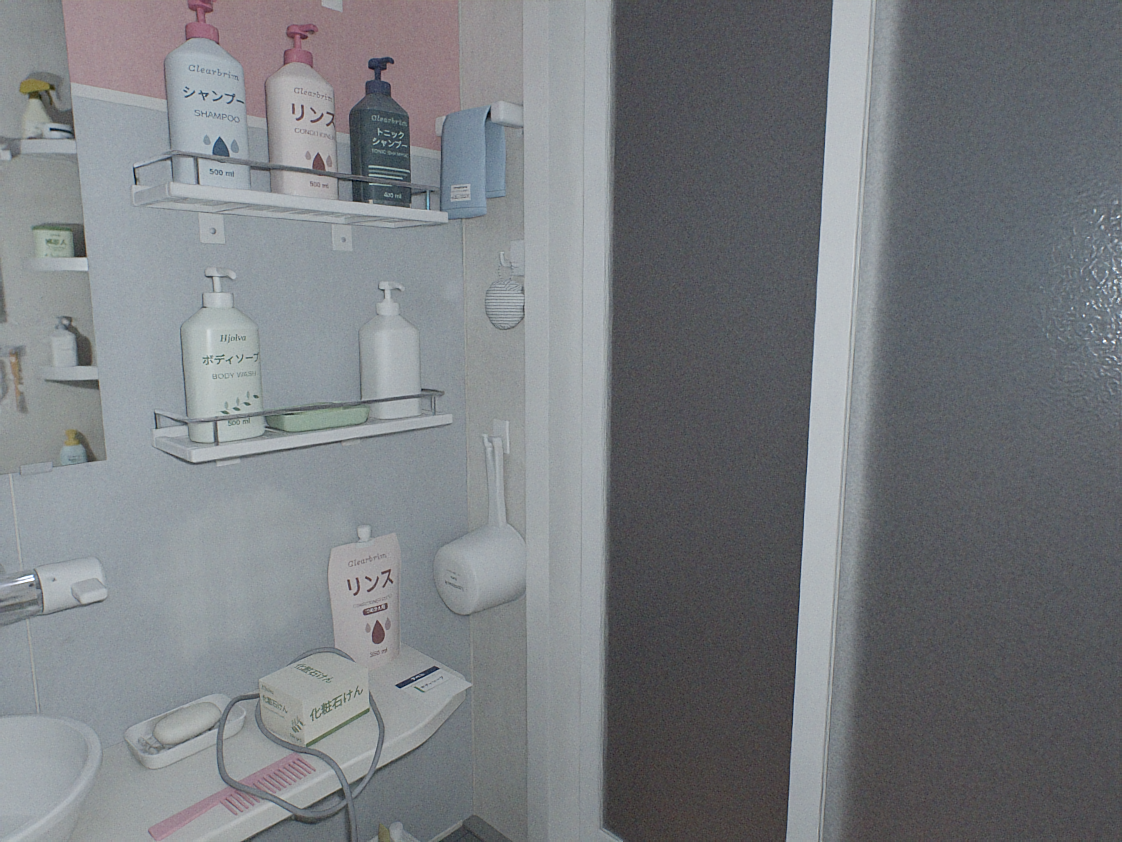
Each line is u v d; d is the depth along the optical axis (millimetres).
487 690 1325
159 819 778
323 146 923
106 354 860
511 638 1262
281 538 1047
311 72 912
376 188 990
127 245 864
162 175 883
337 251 1063
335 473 1099
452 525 1279
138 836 754
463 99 1191
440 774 1321
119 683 909
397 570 1128
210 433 864
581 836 1257
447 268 1211
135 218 867
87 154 825
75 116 813
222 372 862
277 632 1058
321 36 1010
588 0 1048
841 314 820
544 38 1015
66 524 849
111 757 883
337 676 948
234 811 786
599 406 1119
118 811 790
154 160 806
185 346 855
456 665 1321
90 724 890
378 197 993
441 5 1147
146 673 931
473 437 1271
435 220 1020
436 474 1240
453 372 1244
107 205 845
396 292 1143
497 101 1051
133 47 847
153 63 864
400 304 1151
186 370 861
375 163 985
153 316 893
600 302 1095
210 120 822
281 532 1044
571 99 1057
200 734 912
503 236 1163
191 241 915
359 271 1092
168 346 909
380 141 985
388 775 1234
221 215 935
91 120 824
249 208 935
